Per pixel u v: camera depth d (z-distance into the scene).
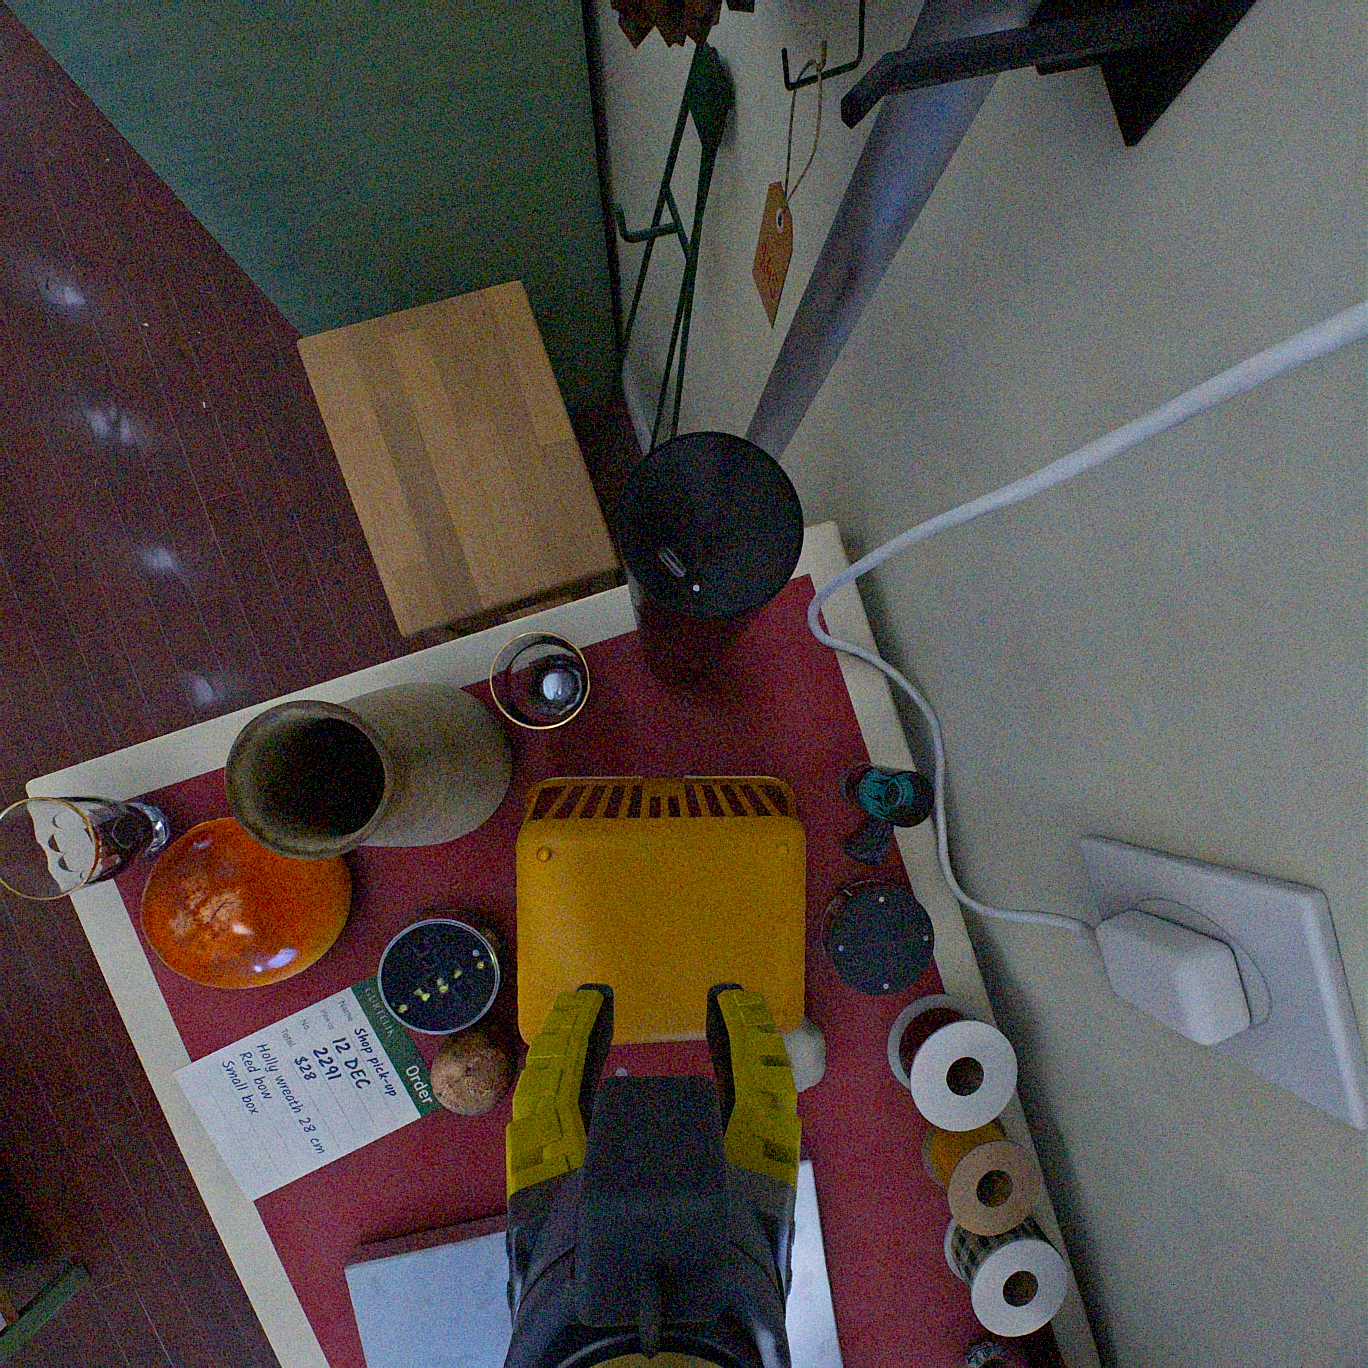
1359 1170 0.161
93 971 0.945
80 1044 0.945
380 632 0.984
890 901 0.306
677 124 0.329
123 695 0.938
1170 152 0.123
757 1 0.249
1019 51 0.103
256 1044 0.289
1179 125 0.120
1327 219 0.103
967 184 0.178
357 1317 0.283
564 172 0.581
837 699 0.320
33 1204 0.942
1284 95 0.102
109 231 0.913
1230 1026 0.168
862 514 0.324
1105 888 0.219
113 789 0.278
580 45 0.476
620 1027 0.228
